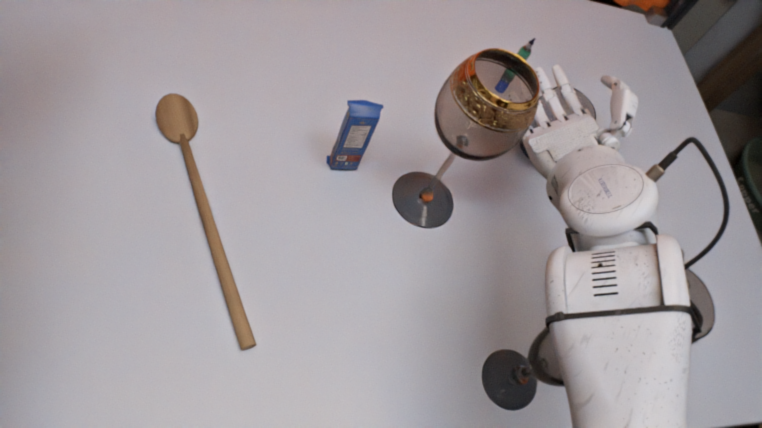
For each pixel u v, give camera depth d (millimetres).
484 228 683
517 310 640
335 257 611
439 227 666
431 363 582
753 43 1352
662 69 958
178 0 728
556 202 515
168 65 673
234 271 572
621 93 531
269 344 546
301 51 742
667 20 1008
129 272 541
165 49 683
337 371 551
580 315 376
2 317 486
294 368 541
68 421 462
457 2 884
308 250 606
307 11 782
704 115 929
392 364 570
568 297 393
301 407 525
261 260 586
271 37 740
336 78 735
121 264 542
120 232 557
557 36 914
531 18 918
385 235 641
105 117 615
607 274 385
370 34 793
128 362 501
